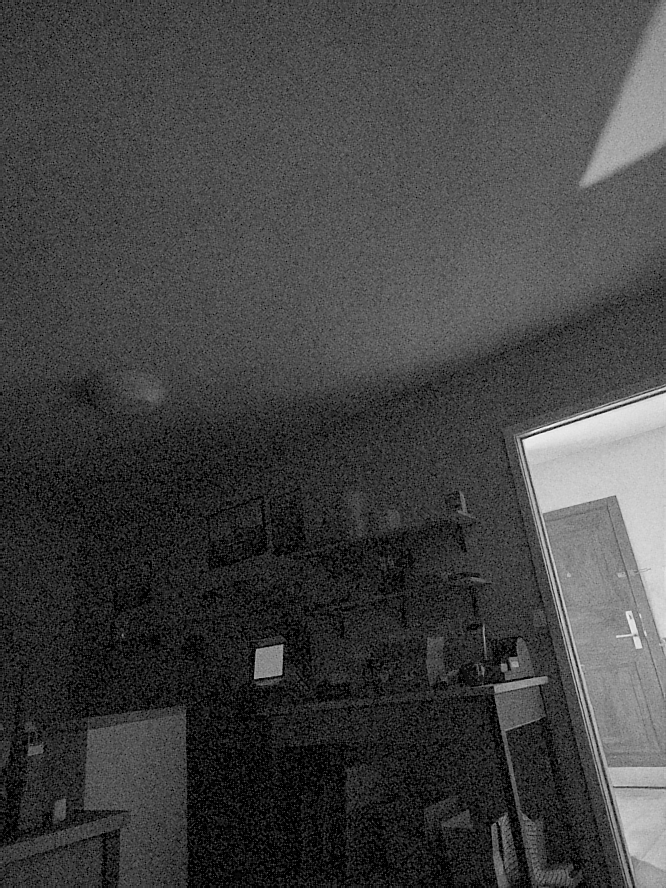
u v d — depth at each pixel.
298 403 3.698
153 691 4.513
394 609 3.439
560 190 2.270
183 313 2.708
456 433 3.457
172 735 2.648
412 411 3.677
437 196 2.222
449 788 3.024
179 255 2.356
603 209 2.396
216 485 4.622
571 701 2.765
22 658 4.903
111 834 1.146
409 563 3.372
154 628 4.673
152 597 4.775
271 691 3.259
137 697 4.606
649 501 4.797
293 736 2.926
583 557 4.995
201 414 3.687
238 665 4.061
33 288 2.443
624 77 1.862
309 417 3.910
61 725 2.128
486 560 3.175
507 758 2.317
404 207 2.254
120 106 1.755
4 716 4.677
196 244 2.310
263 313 2.777
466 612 3.176
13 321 2.628
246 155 1.958
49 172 1.938
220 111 1.803
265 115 1.832
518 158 2.102
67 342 2.818
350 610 3.475
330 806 2.815
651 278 2.884
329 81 1.755
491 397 3.375
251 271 2.492
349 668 3.531
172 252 2.336
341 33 1.633
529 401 3.233
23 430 3.616
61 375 3.084
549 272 2.741
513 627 3.011
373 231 2.354
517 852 2.218
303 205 2.186
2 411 3.368
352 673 3.511
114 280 2.450
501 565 3.120
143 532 5.044
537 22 1.671
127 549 5.124
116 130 1.825
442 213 2.307
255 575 4.157
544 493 5.315
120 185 2.014
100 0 1.496
